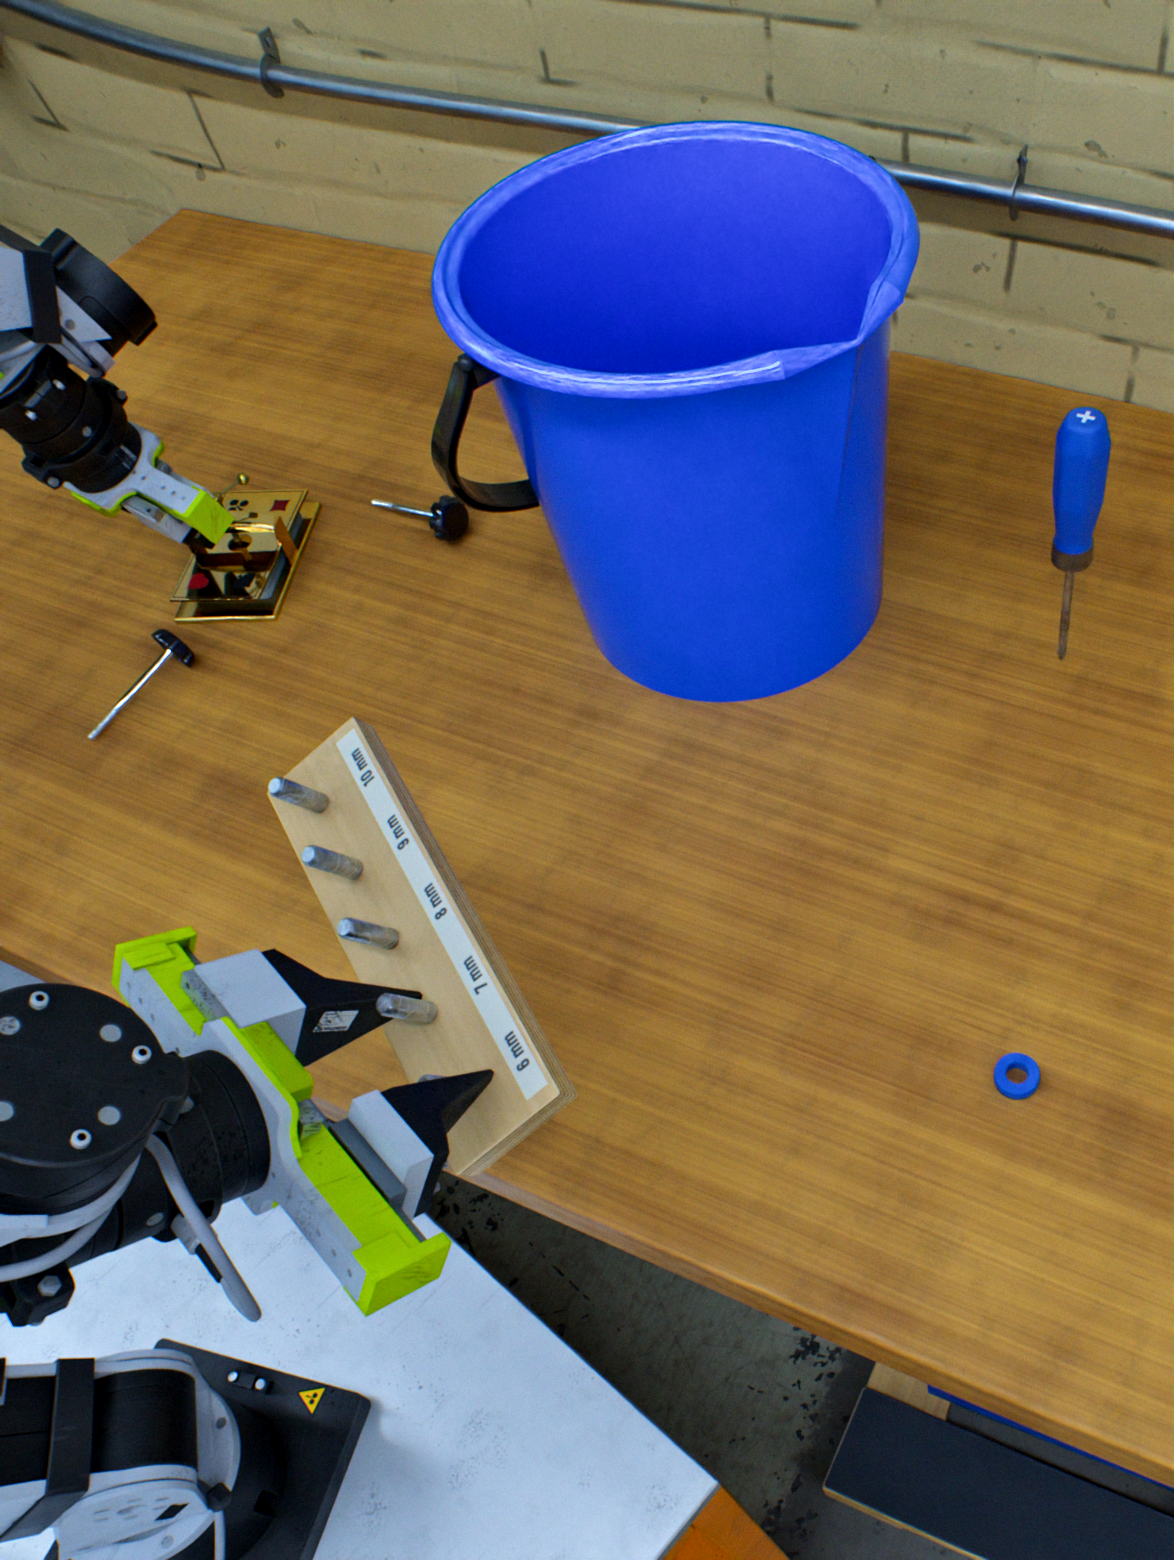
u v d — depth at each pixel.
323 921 0.783
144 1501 0.597
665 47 0.949
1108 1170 0.674
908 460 1.002
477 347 0.659
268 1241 0.812
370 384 1.090
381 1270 0.444
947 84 0.889
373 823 0.606
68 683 0.907
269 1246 0.811
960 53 0.868
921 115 0.915
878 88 0.911
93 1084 0.371
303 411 1.074
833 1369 1.483
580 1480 0.726
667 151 0.786
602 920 0.775
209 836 0.823
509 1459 0.734
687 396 0.656
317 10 1.044
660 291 0.856
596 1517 0.715
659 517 0.727
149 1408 0.607
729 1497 0.767
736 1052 0.721
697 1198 0.675
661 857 0.799
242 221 1.263
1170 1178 0.670
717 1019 0.733
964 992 0.736
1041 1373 0.618
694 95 0.972
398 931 0.587
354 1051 0.732
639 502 0.719
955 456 1.002
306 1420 0.735
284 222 1.252
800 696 0.869
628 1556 0.703
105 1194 0.391
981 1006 0.731
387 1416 0.749
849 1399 1.464
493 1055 0.557
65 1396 0.586
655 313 0.867
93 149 1.281
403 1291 0.460
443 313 0.678
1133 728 0.841
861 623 0.879
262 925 0.783
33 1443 0.572
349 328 1.141
